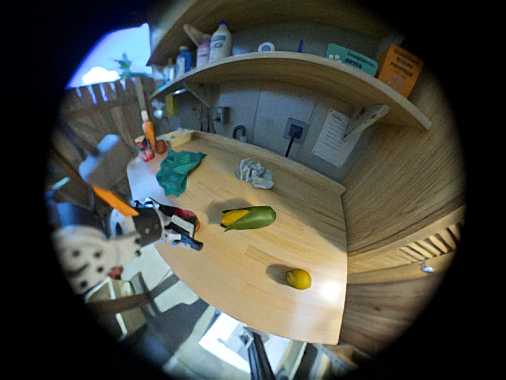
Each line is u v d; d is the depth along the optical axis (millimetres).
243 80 375
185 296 422
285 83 319
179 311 297
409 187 75
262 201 321
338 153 395
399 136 106
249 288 137
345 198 370
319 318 74
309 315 85
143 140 299
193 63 353
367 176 254
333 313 75
